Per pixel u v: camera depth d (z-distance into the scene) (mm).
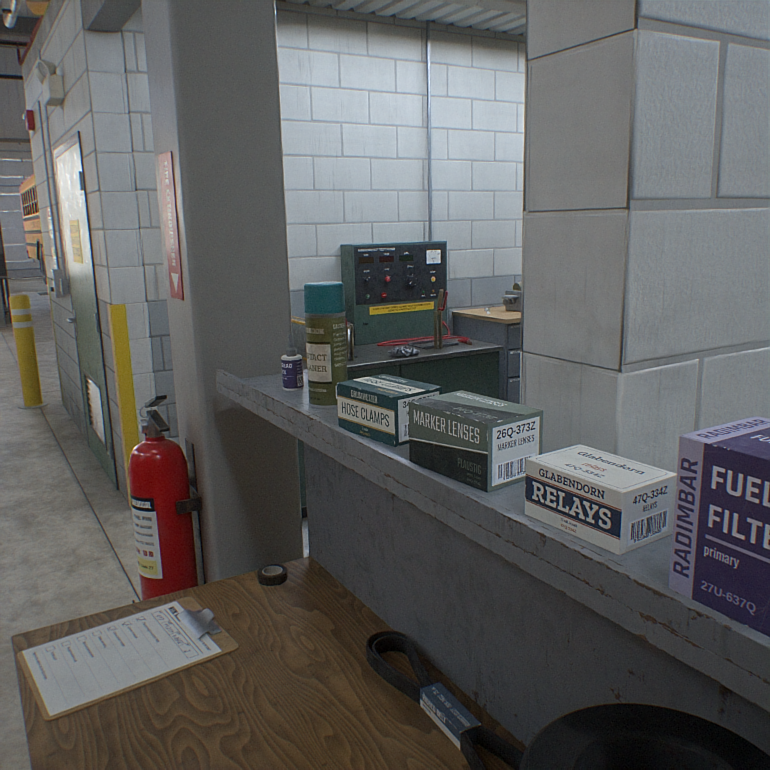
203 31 1380
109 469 4795
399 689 1130
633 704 700
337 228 4615
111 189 3893
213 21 1386
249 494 1605
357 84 4507
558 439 1037
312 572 1527
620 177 880
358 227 4689
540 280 1026
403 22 4589
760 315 1048
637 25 837
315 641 1272
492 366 4512
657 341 942
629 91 852
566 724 674
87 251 4396
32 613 3134
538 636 945
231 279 1496
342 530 1435
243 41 1422
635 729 665
